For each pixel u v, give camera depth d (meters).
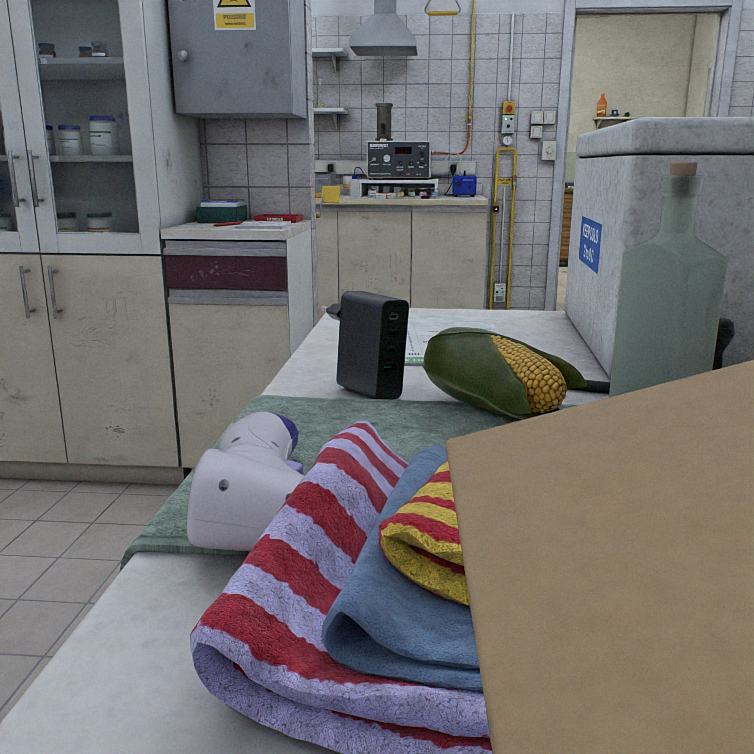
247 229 2.200
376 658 0.252
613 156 0.671
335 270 4.395
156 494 2.445
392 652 0.257
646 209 0.606
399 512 0.302
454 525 0.295
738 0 4.424
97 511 2.324
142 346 2.322
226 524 0.334
